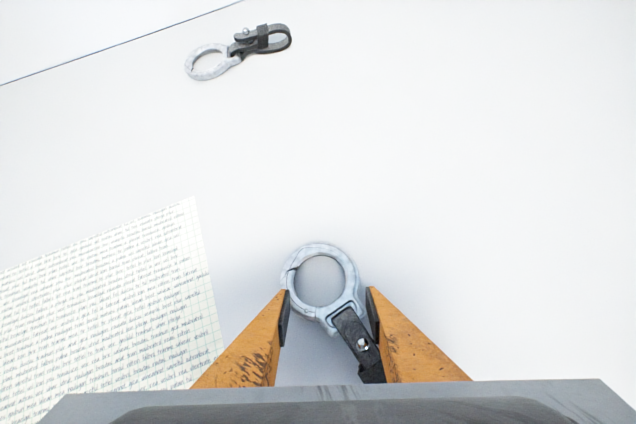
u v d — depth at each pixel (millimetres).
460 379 100
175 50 319
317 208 210
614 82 223
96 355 186
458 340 162
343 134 236
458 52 259
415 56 264
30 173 265
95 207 238
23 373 187
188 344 181
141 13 322
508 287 171
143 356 181
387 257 188
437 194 202
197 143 254
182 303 193
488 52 254
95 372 181
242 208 219
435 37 272
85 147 271
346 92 256
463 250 183
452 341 163
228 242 208
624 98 216
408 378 101
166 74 302
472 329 164
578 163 198
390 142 227
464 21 276
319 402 51
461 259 181
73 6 300
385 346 127
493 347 159
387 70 261
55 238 230
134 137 268
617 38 241
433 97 241
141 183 243
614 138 203
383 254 189
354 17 301
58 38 317
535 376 151
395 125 233
